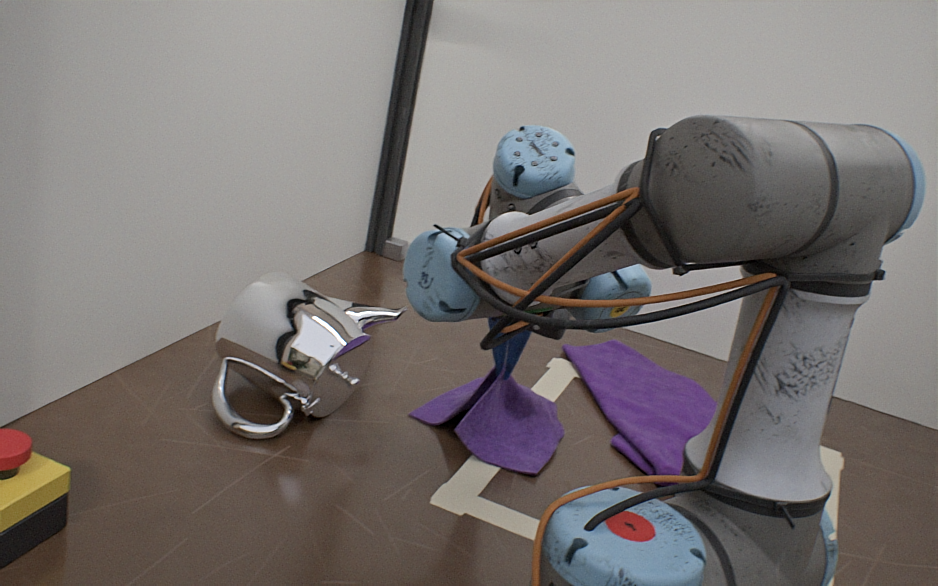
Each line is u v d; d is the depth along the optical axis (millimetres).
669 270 1344
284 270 1257
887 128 1196
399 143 1408
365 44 1275
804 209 478
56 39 776
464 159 1411
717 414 595
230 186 1078
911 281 1233
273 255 1218
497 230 610
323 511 832
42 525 718
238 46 1011
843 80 1200
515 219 615
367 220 1455
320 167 1263
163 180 962
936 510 1060
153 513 784
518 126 1368
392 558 791
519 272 596
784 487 565
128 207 924
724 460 578
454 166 1419
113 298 945
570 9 1298
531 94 1348
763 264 524
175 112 947
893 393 1278
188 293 1065
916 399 1270
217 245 1090
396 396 1056
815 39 1199
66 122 814
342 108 1269
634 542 515
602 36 1292
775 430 563
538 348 1259
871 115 1199
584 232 545
